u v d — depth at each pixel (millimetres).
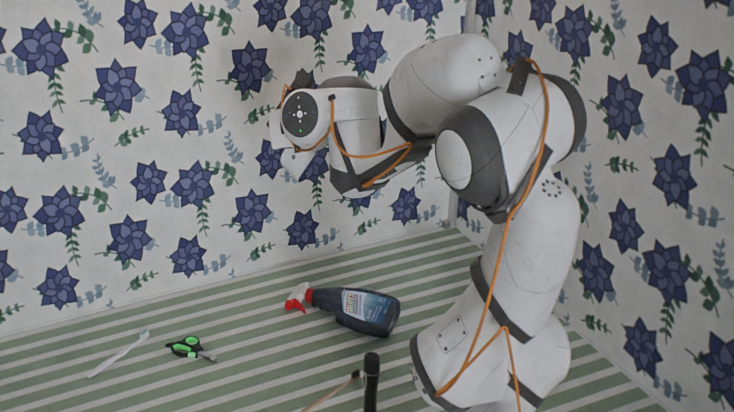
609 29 1646
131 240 1918
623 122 1642
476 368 1113
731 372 1481
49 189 1796
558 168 1845
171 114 1852
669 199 1558
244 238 2044
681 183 1526
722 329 1485
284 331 1867
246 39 1865
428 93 1087
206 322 1901
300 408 1642
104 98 1777
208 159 1928
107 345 1832
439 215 2278
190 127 1882
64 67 1721
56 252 1853
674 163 1536
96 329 1885
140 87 1801
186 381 1719
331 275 2073
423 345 1154
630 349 1708
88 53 1731
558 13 1781
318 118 1317
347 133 1337
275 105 1952
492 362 1103
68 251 1864
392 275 2071
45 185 1790
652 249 1614
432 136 1171
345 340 1836
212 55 1844
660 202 1579
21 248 1816
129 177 1862
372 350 1804
